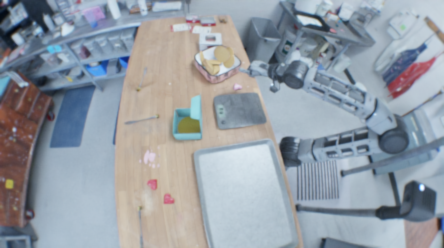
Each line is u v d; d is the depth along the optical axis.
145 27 0.913
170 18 0.984
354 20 1.674
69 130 1.357
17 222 0.538
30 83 0.901
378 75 1.756
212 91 0.729
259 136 0.658
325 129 1.817
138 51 0.800
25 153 0.851
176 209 0.493
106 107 1.575
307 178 0.895
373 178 1.585
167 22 0.956
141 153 0.562
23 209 0.669
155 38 0.864
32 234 0.717
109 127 1.480
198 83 0.740
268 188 0.564
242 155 0.611
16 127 0.753
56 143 1.256
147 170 0.537
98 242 0.959
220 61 0.776
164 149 0.583
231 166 0.587
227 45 0.895
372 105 0.359
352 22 1.712
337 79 0.428
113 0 0.845
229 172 0.576
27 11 0.552
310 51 1.925
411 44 1.111
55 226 0.883
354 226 1.294
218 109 0.669
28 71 1.001
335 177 0.915
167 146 0.589
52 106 1.313
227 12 1.591
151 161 0.554
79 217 1.015
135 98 0.663
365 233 1.251
